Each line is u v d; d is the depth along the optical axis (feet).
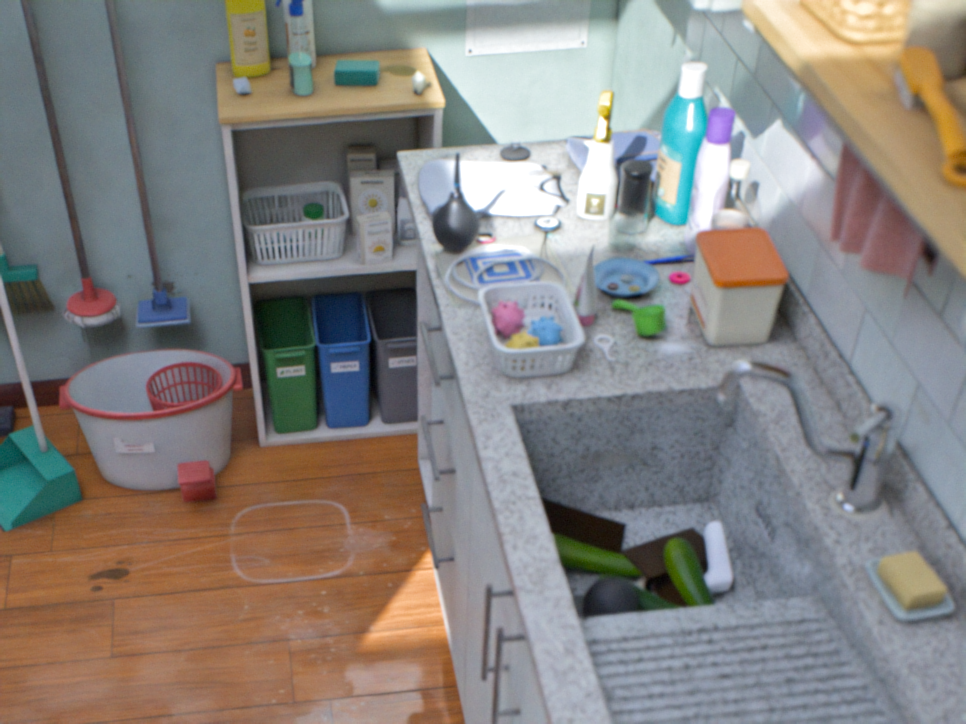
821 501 6.012
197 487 10.739
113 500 10.883
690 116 7.382
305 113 9.180
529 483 6.162
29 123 9.992
